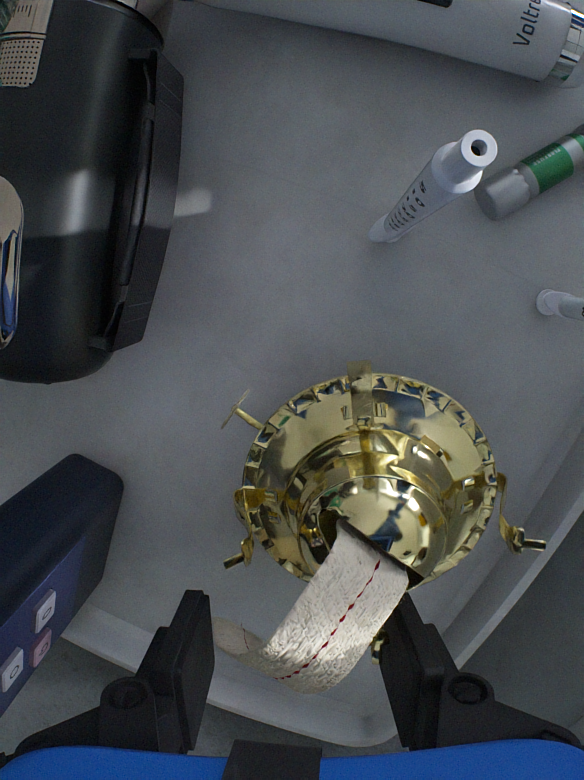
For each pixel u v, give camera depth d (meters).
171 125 0.106
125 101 0.096
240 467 0.157
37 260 0.094
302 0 0.095
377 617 0.094
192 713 0.089
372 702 0.185
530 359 0.134
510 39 0.091
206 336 0.145
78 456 0.159
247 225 0.134
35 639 0.115
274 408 0.149
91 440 0.162
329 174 0.127
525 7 0.084
